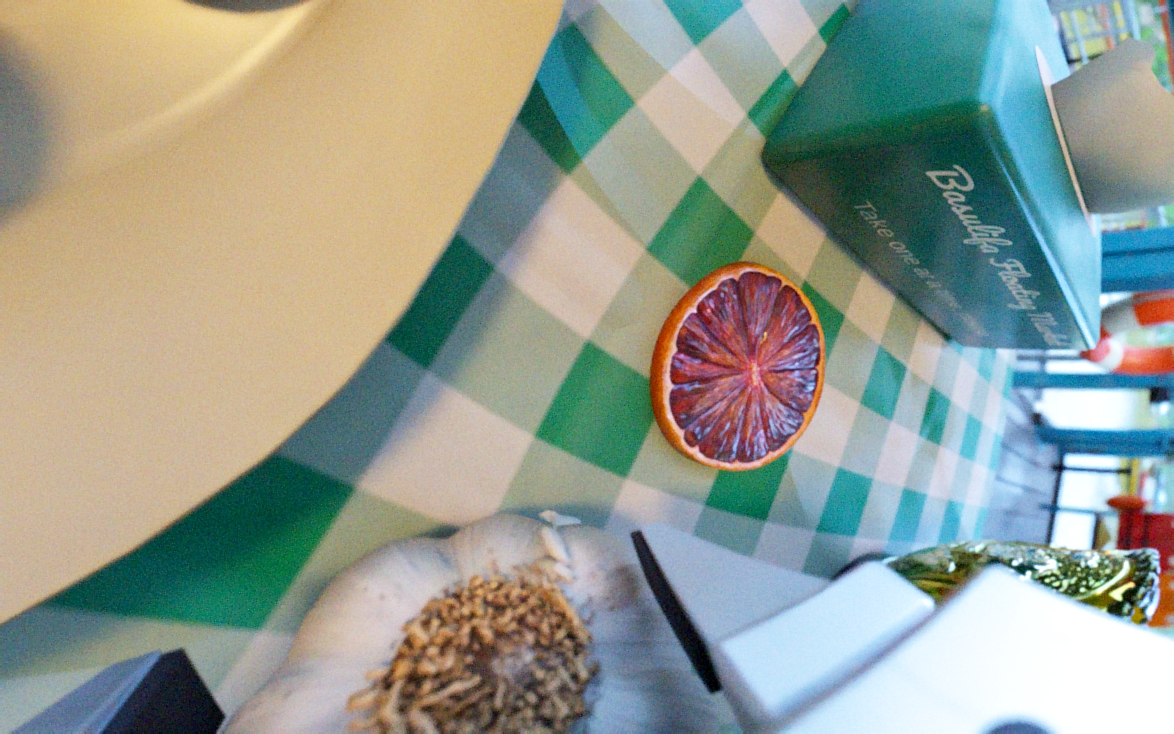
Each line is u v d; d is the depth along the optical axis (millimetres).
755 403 100
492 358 50
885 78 116
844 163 111
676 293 92
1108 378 1610
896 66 118
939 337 202
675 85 102
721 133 113
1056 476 2920
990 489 224
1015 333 179
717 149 111
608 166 82
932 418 183
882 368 159
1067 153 155
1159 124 158
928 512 163
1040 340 181
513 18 52
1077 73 141
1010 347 196
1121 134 161
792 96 142
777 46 138
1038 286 140
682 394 83
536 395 56
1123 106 156
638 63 92
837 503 119
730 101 118
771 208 126
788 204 132
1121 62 139
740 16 125
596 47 82
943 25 124
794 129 119
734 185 115
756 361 104
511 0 52
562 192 72
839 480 123
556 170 71
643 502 67
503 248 58
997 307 160
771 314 114
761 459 96
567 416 60
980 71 99
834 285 144
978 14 119
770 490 99
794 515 103
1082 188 183
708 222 105
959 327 187
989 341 194
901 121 100
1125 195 175
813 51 155
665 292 89
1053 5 2610
